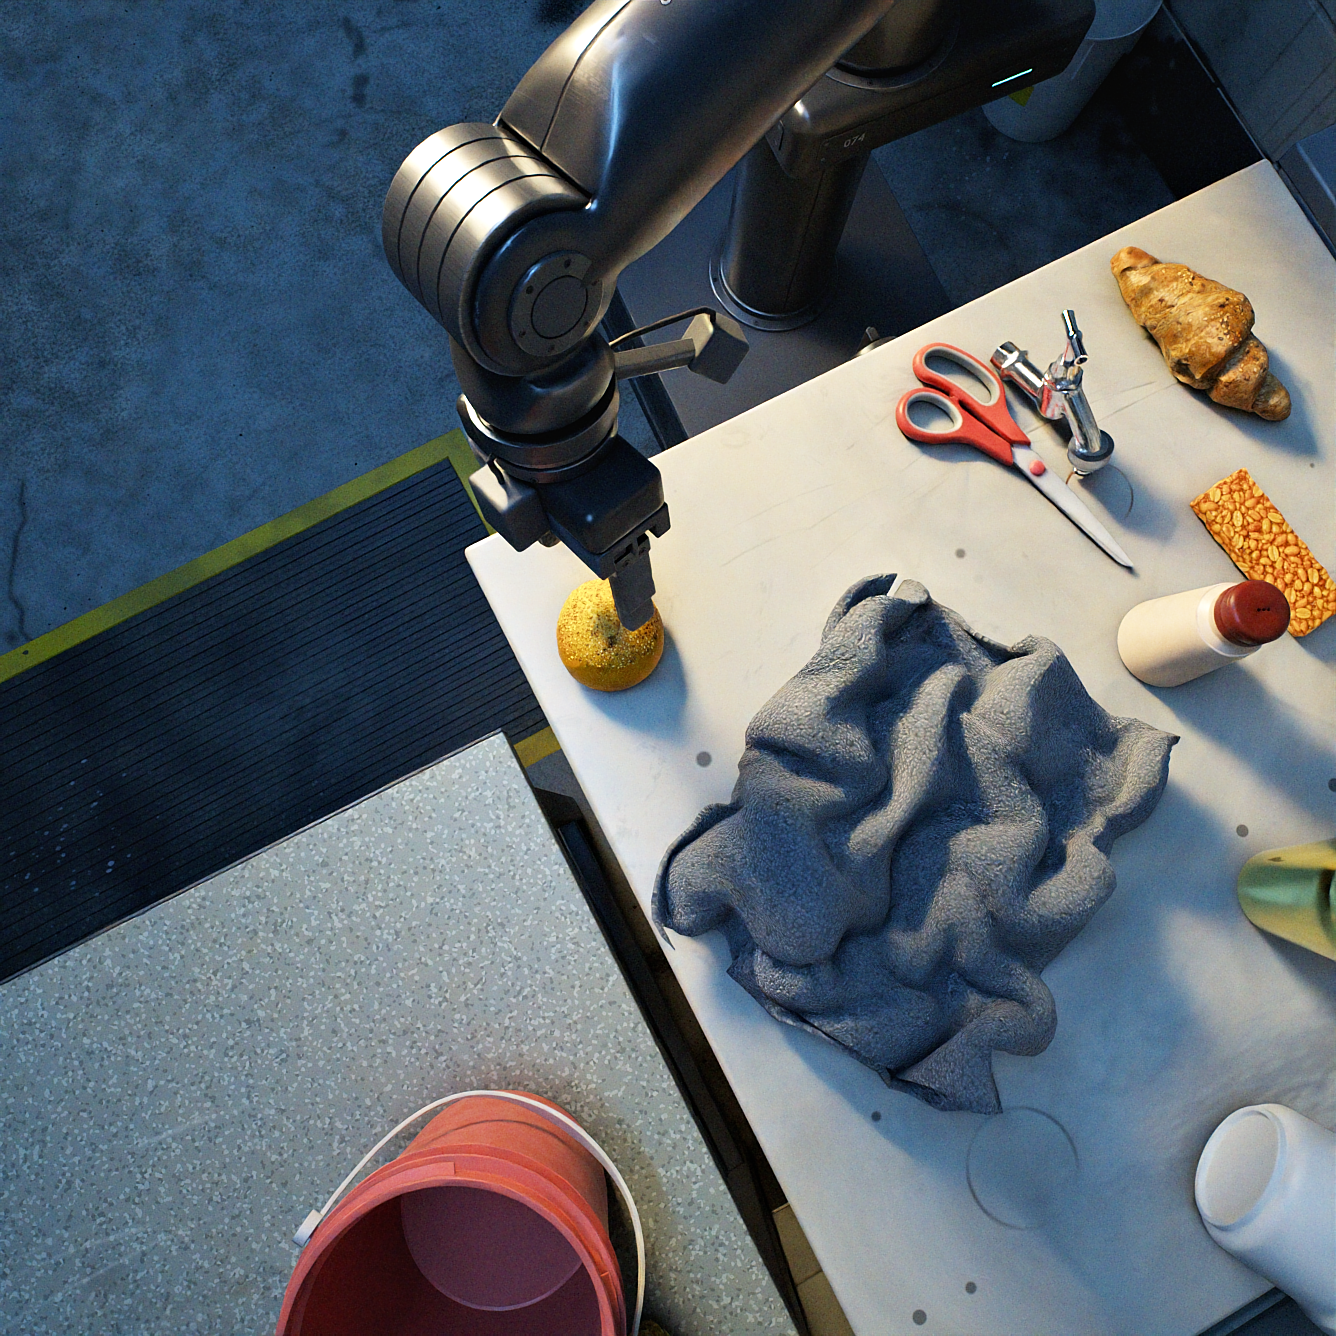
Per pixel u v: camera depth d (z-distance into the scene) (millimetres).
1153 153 1807
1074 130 1827
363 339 1717
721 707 641
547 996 684
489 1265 650
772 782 583
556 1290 648
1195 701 651
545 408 386
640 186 335
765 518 663
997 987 572
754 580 656
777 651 648
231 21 1812
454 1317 629
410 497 1667
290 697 1605
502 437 416
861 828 581
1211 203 713
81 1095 665
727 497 665
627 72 322
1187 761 644
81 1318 642
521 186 325
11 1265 646
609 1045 680
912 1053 575
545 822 704
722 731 638
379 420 1693
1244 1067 613
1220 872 633
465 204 326
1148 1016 616
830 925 539
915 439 669
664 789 631
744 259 1308
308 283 1731
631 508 440
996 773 581
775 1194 1359
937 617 641
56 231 1733
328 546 1652
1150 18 1559
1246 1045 615
